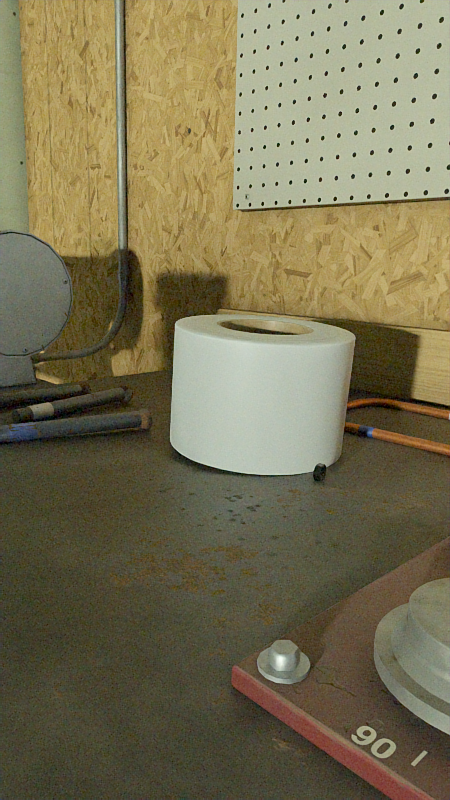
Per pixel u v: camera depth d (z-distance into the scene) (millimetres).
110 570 336
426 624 220
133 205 1154
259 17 847
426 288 757
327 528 396
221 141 970
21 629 282
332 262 851
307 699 226
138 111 1106
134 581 326
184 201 1051
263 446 481
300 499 443
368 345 803
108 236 1227
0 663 258
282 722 228
